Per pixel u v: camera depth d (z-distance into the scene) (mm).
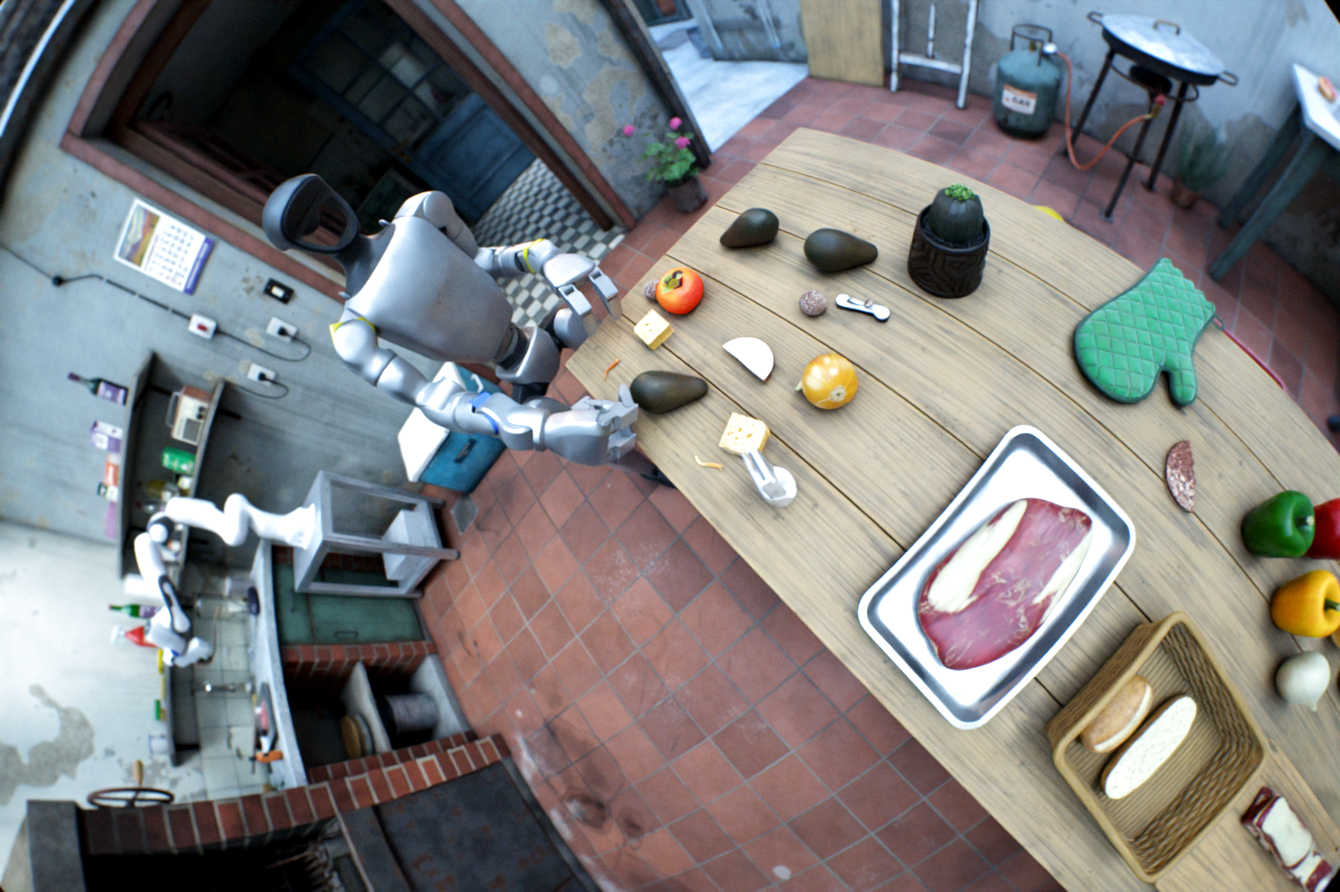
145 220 510
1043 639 282
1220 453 203
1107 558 266
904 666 336
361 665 1340
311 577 1288
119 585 756
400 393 533
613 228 2015
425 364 1707
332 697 1365
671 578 1298
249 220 880
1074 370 337
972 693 308
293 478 1512
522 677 1455
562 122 1332
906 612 373
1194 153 455
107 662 528
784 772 932
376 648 1453
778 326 553
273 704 876
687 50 2552
